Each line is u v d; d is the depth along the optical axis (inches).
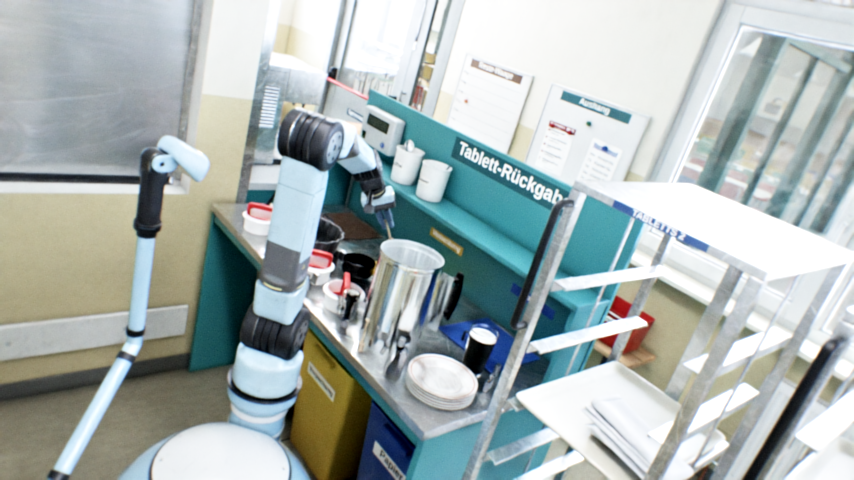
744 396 55.10
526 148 150.10
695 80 120.15
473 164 87.60
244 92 92.79
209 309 104.69
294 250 51.68
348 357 68.28
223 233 99.68
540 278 51.10
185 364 108.43
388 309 67.05
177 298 101.67
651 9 124.09
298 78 111.64
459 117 166.76
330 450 88.77
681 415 42.20
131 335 48.98
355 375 68.39
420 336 72.15
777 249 44.18
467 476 58.71
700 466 55.18
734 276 58.27
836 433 39.41
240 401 57.17
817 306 52.77
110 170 90.46
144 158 43.75
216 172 95.84
